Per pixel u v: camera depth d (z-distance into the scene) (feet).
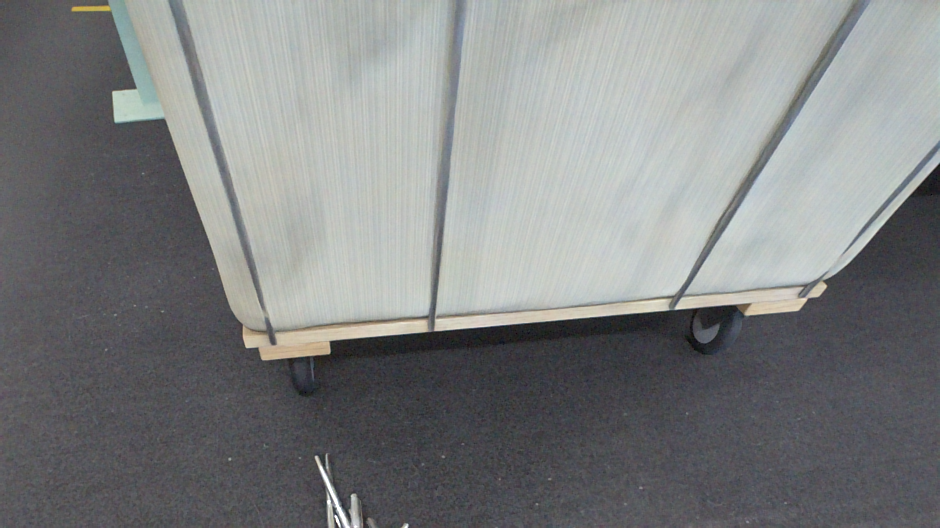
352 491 2.276
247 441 2.416
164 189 3.676
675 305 2.218
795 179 1.815
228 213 1.576
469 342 2.851
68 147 3.988
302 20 1.227
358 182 1.570
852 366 2.831
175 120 1.362
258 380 2.641
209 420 2.482
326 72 1.319
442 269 1.891
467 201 1.699
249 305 1.862
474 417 2.541
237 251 1.687
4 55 5.001
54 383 2.589
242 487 2.271
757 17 1.374
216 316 2.914
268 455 2.374
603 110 1.477
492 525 2.199
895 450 2.499
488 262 1.906
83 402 2.523
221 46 1.246
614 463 2.405
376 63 1.322
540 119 1.502
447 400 2.601
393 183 1.590
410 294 1.947
